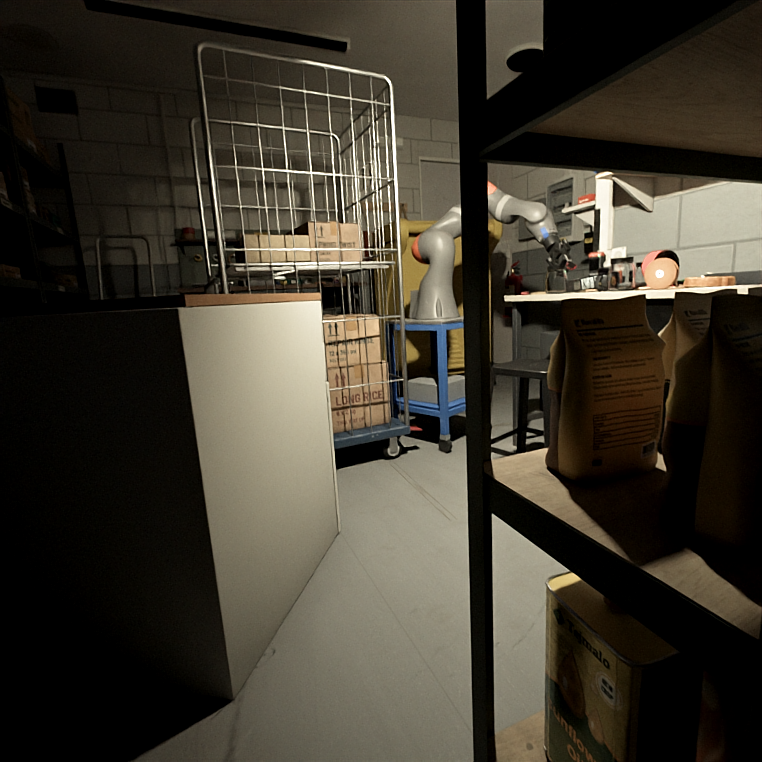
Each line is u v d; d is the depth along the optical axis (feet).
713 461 1.109
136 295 11.470
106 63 9.810
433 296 7.083
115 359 2.472
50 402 2.631
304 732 2.560
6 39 8.779
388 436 6.559
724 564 1.072
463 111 1.523
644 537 1.204
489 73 11.166
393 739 2.492
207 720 2.666
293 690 2.841
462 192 1.587
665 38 0.870
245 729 2.596
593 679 1.592
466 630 3.270
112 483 2.649
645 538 1.199
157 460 2.544
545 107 1.184
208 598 2.661
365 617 3.458
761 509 1.088
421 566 4.072
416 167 13.867
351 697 2.769
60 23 8.383
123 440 2.569
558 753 1.856
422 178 14.151
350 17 8.661
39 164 9.032
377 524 4.871
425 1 8.307
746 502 1.073
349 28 9.010
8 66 9.725
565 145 1.692
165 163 11.286
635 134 1.709
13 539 2.921
